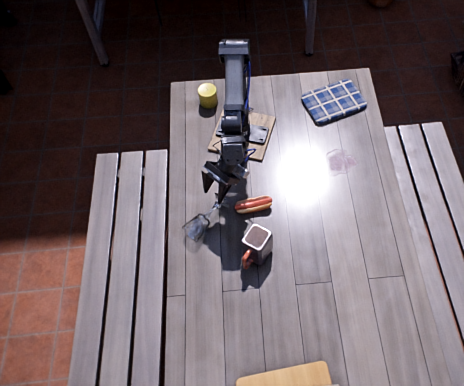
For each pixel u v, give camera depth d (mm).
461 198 2203
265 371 1548
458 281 2010
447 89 3124
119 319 1943
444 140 2362
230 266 1722
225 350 1580
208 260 1734
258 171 1919
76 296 2468
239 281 1694
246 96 1671
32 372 2294
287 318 1629
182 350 1582
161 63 3257
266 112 2067
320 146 1977
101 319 1945
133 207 2192
